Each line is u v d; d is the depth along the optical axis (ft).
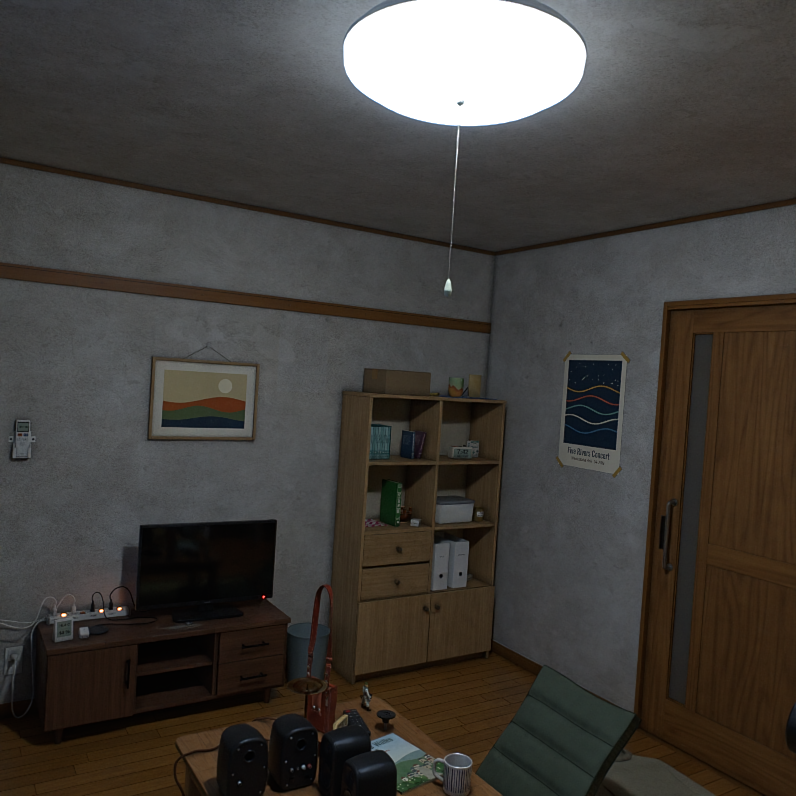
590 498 12.260
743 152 7.855
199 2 5.376
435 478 12.944
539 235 12.777
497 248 14.233
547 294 13.332
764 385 9.819
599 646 11.968
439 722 11.086
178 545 10.892
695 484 10.683
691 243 10.794
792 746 4.342
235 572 11.345
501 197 10.372
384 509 13.116
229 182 10.509
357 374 13.128
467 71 5.319
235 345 11.886
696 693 10.488
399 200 10.924
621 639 11.594
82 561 10.822
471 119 6.272
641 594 11.302
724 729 10.096
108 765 9.324
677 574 10.869
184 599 10.980
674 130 7.339
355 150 8.649
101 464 10.887
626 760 10.154
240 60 6.338
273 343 12.235
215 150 9.007
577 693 8.911
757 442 9.871
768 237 9.784
